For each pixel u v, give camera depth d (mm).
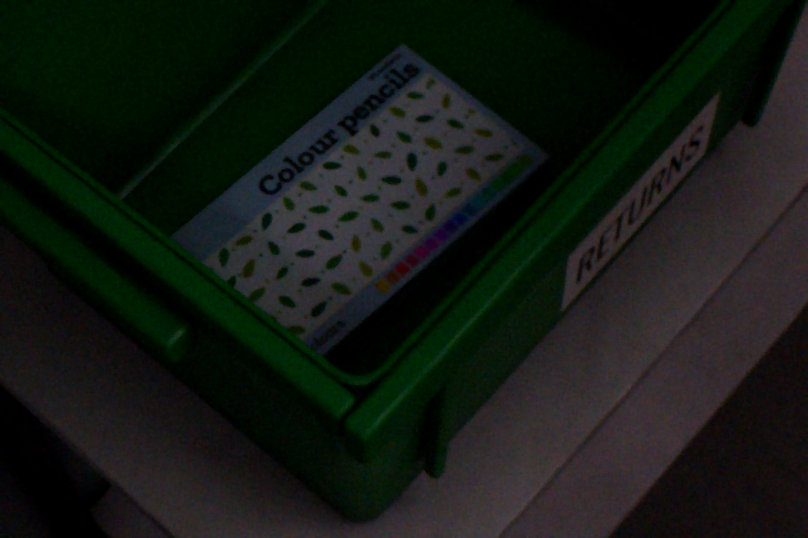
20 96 708
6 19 666
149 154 820
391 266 735
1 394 932
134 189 818
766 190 734
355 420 501
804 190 738
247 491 727
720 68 542
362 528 705
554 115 777
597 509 1130
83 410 769
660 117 526
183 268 544
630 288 728
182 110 818
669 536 1260
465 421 705
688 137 611
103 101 759
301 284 743
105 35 726
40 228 585
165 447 749
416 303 747
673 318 715
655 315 718
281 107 820
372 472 619
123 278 566
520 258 514
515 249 516
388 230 745
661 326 715
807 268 1177
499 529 689
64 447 1133
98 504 1232
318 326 730
